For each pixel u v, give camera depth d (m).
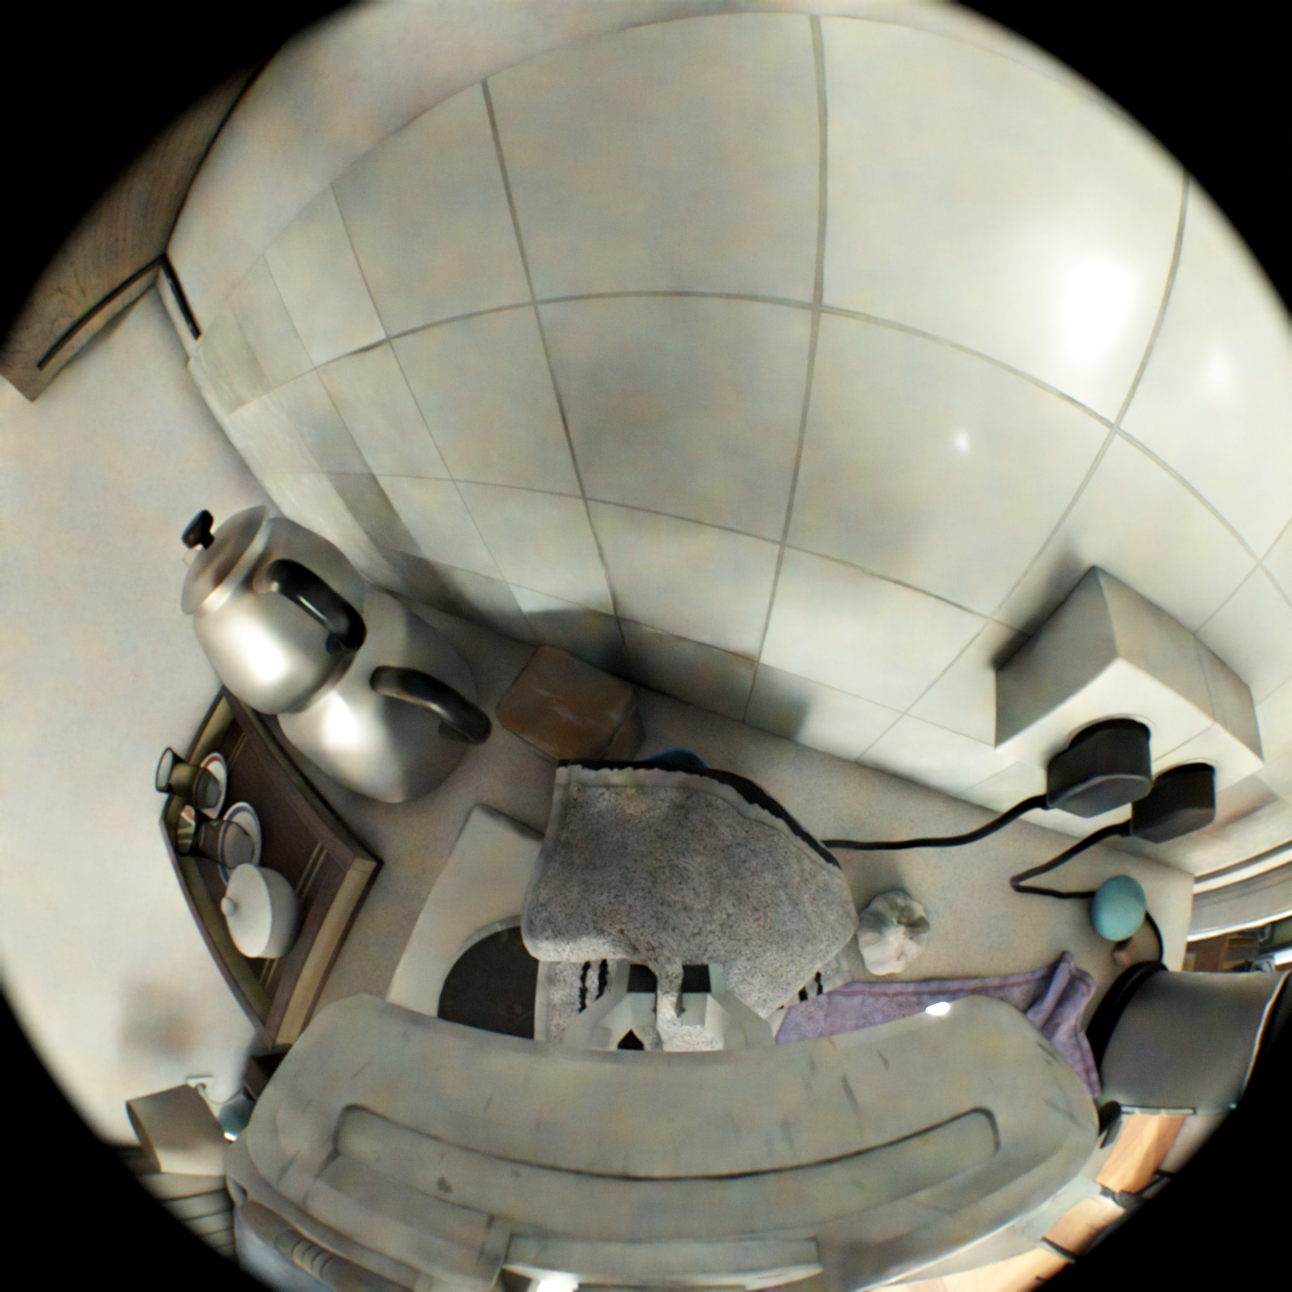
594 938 0.134
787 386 0.112
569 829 0.210
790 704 0.283
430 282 0.110
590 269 0.096
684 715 0.353
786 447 0.132
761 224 0.068
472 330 0.129
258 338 0.148
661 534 0.199
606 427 0.156
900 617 0.171
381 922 0.276
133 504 0.201
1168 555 0.066
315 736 0.236
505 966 0.200
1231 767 0.051
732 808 0.198
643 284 0.097
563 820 0.215
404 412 0.187
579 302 0.109
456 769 0.346
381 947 0.264
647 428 0.149
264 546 0.169
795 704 0.280
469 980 0.195
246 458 0.329
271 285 0.107
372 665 0.254
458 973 0.197
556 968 0.195
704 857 0.171
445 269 0.103
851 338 0.088
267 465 0.320
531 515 0.228
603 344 0.122
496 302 0.115
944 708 0.206
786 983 0.147
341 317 0.130
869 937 0.221
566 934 0.145
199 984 0.302
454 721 0.245
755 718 0.326
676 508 0.181
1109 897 0.172
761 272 0.082
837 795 0.305
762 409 0.123
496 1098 0.056
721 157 0.053
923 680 0.197
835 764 0.318
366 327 0.136
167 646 0.303
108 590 0.195
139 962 0.185
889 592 0.163
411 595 0.450
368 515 0.318
